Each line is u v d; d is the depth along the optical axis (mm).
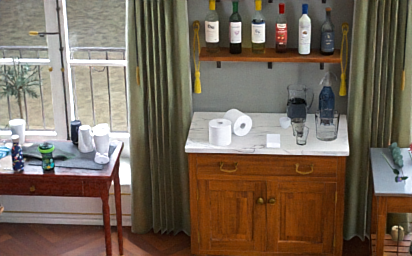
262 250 6014
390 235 6026
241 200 5890
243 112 6209
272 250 6009
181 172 6283
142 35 5938
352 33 5838
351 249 6273
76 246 6357
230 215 5936
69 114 6628
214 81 6141
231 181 5843
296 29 5964
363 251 6251
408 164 5697
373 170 5639
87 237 6452
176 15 5815
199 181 5860
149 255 6248
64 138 6689
